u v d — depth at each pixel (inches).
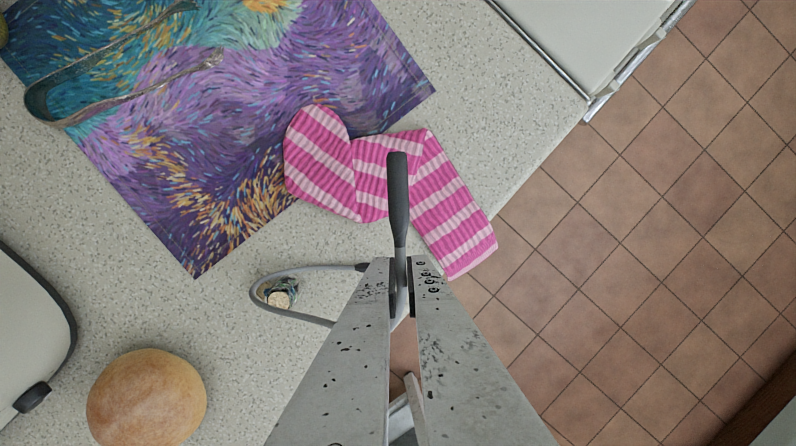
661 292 53.43
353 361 4.05
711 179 52.35
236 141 13.52
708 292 53.88
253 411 14.58
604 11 14.28
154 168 13.43
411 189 13.99
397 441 46.15
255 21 13.19
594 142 50.84
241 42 13.22
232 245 13.85
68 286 13.72
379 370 3.89
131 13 12.92
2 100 13.01
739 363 55.21
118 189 13.42
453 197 14.01
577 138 50.65
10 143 13.16
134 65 13.08
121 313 13.93
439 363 3.93
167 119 13.31
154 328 14.05
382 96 13.69
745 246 53.58
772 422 49.50
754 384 55.68
